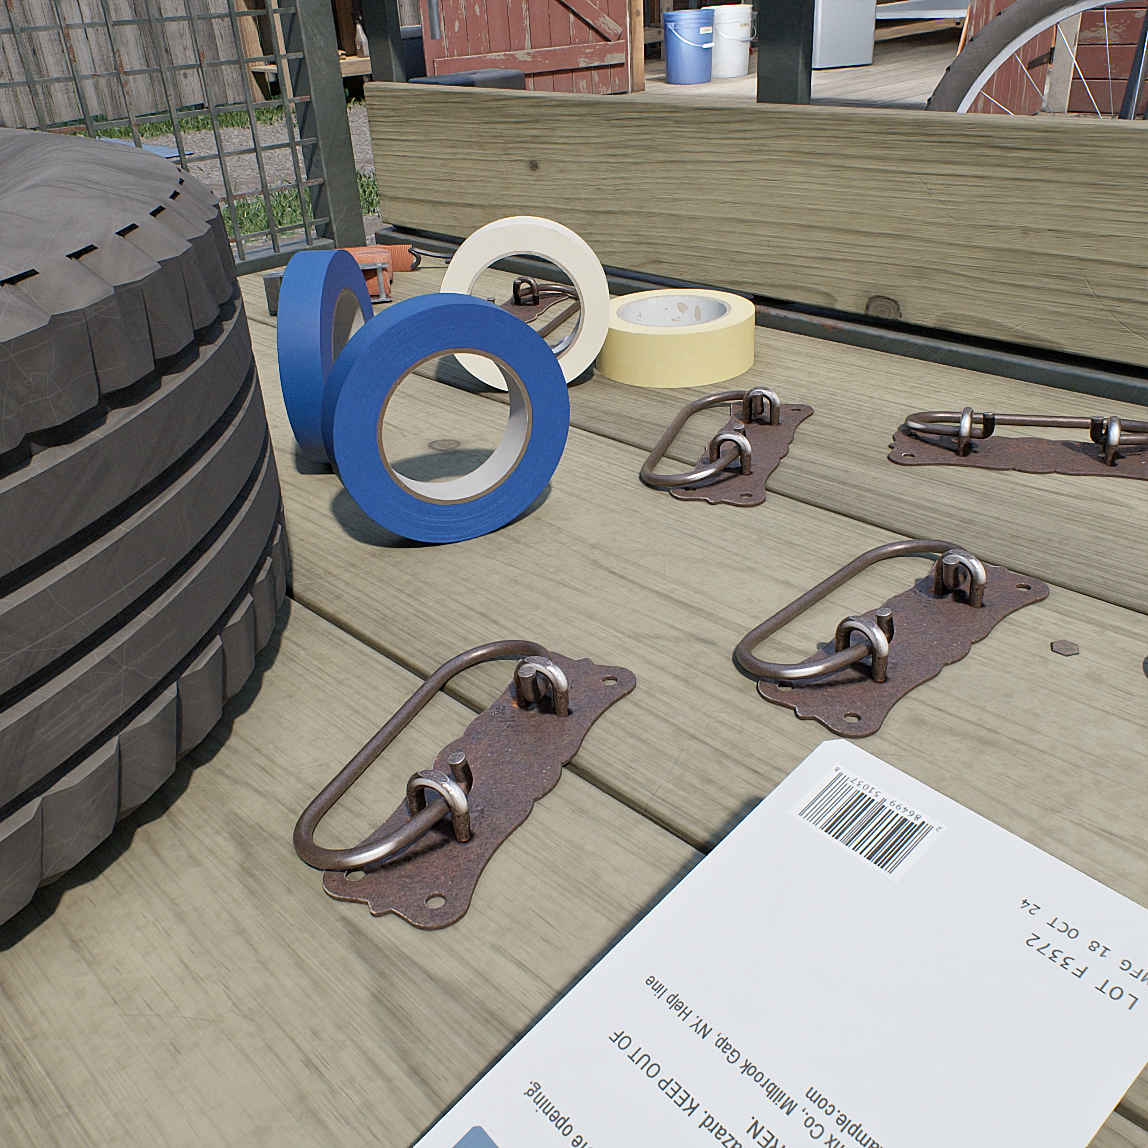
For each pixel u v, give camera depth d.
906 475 0.638
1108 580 0.525
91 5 5.892
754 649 0.489
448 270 0.753
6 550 0.317
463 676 0.483
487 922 0.359
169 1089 0.313
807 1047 0.269
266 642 0.471
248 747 0.447
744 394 0.732
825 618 0.509
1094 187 0.691
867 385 0.770
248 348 0.480
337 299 0.652
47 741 0.340
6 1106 0.312
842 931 0.289
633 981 0.294
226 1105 0.307
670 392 0.779
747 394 0.704
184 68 1.070
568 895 0.367
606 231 0.998
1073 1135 0.240
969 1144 0.244
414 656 0.499
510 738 0.439
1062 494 0.606
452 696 0.481
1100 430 0.631
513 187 1.065
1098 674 0.460
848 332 0.850
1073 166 0.696
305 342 0.619
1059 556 0.547
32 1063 0.323
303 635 0.520
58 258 0.346
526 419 0.582
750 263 0.897
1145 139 0.662
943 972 0.274
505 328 0.556
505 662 0.491
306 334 0.619
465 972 0.342
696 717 0.448
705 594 0.533
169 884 0.383
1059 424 0.684
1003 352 0.776
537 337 0.565
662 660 0.486
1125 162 0.674
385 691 0.476
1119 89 4.572
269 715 0.466
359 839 0.397
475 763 0.426
